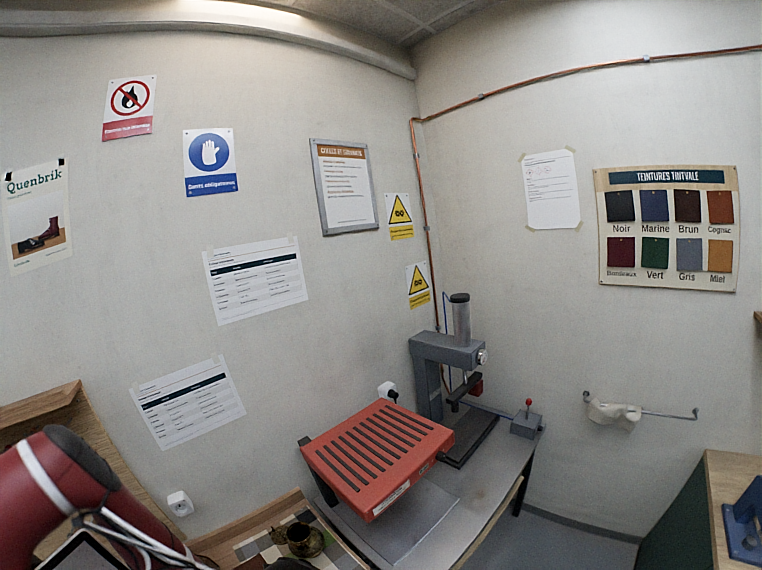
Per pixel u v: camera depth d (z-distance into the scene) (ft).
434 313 4.324
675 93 1.324
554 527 3.486
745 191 1.059
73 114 0.881
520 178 3.077
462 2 2.310
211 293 2.057
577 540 2.975
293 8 2.106
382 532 2.263
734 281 1.346
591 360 2.919
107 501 0.443
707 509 0.984
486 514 2.308
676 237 1.844
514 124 2.889
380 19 2.654
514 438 3.399
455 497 2.612
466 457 3.189
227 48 1.756
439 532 2.202
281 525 2.202
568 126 2.424
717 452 1.417
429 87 3.553
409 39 3.211
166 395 1.748
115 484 0.529
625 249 2.319
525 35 2.269
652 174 1.874
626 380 2.575
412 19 2.715
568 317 3.066
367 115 3.120
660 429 2.195
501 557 3.230
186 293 1.901
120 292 1.482
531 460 3.616
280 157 2.403
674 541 1.234
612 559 2.208
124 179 1.403
